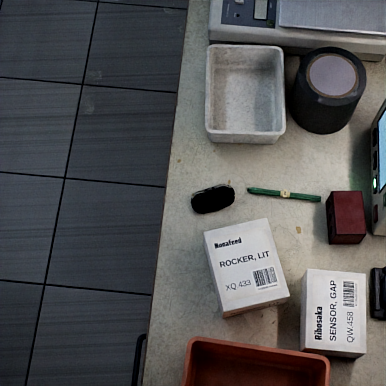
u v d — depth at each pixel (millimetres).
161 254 1029
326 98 1026
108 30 2160
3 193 1930
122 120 2028
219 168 1088
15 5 2197
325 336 926
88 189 1937
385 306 975
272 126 1115
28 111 2039
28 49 2129
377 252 1033
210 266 996
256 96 1138
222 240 986
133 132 2012
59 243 1871
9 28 2160
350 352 919
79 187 1940
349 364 965
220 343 902
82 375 1729
